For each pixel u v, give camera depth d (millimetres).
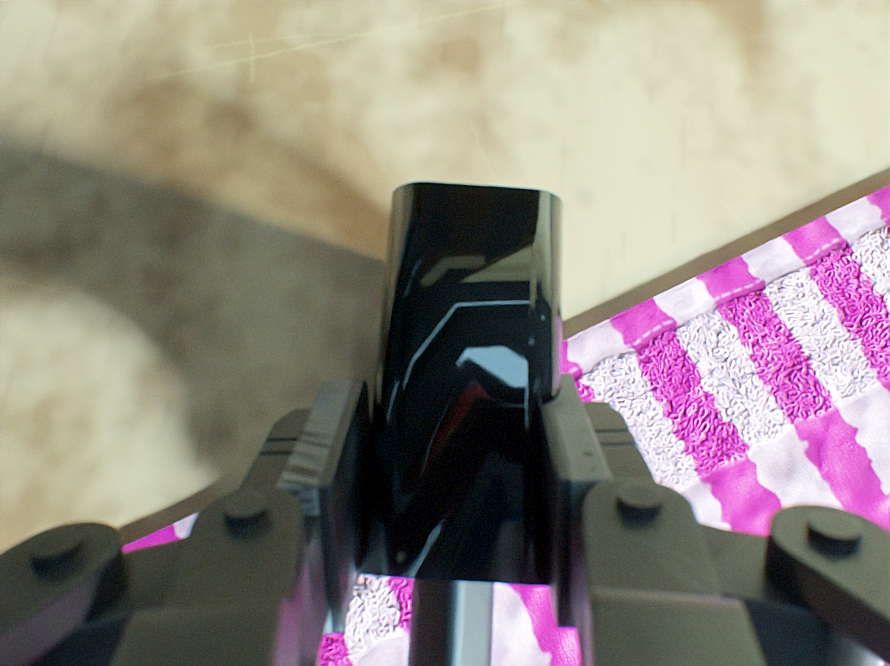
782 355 174
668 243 185
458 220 114
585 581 69
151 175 187
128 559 82
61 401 170
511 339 109
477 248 113
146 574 79
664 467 166
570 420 102
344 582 96
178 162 188
